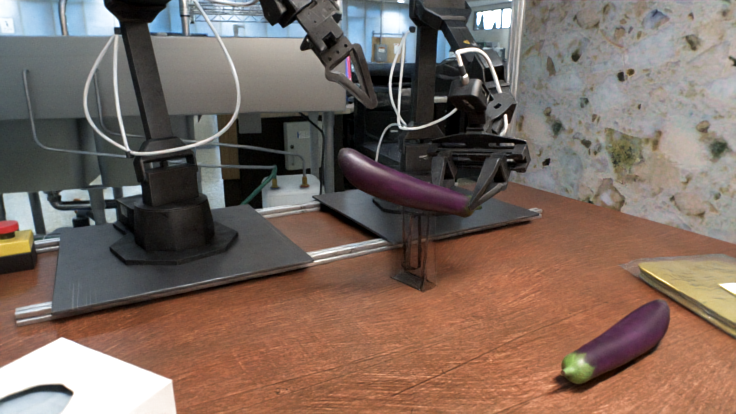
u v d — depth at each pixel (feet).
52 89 4.903
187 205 2.685
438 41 49.381
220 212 3.475
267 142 10.472
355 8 43.809
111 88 5.053
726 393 1.684
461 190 4.118
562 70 4.122
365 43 45.188
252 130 7.286
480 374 1.804
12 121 5.238
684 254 2.961
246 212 3.478
